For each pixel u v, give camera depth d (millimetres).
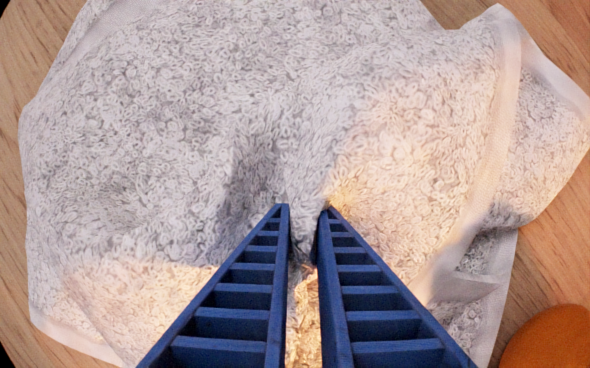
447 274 129
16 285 161
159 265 97
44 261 149
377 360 58
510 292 163
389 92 105
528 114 132
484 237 152
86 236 98
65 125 115
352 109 105
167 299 104
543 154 131
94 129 117
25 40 161
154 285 100
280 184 120
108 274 97
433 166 111
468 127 112
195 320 66
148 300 103
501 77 115
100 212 106
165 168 123
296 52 123
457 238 124
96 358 162
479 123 113
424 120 107
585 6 163
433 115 108
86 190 111
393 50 109
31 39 161
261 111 112
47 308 148
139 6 144
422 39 112
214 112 123
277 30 124
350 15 127
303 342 145
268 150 115
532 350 132
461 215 120
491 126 115
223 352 57
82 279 101
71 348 162
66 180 111
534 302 163
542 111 132
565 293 163
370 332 67
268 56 123
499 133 117
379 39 128
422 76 107
